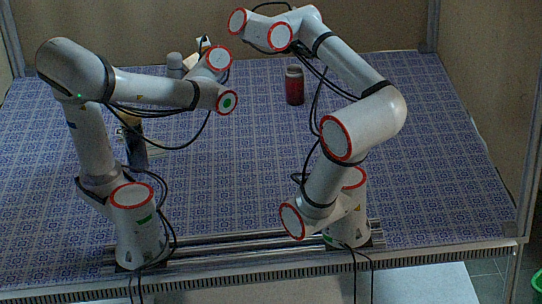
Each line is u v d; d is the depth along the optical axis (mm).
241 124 2828
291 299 2919
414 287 2992
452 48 3112
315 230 2101
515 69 2384
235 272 2182
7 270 2158
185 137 2745
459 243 2313
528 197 2274
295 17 2025
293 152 2687
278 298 2921
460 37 2971
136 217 2060
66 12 3004
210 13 3116
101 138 2054
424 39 3360
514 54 2385
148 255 2143
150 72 3135
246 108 2923
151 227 2110
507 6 2411
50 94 2966
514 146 2449
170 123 2819
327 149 1822
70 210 2386
